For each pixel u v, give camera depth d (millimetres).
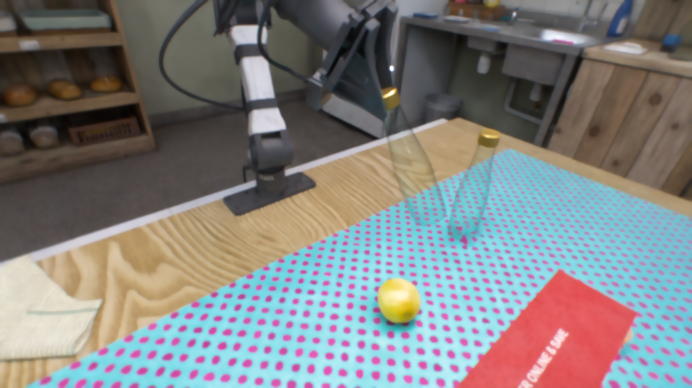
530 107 2378
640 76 1407
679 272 637
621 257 662
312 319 508
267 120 666
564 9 2052
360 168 897
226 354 457
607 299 289
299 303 531
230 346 466
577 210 788
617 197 846
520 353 243
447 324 514
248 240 644
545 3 2115
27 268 543
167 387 418
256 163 694
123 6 2296
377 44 443
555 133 1716
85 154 2179
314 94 482
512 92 2403
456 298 556
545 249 669
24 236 1648
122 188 2022
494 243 675
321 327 498
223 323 495
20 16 2011
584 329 263
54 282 540
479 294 566
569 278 307
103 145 2220
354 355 465
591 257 657
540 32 1980
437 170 911
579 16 2009
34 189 1966
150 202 1925
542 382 227
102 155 2241
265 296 538
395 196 796
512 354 242
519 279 599
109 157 2272
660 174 1459
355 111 2738
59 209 1830
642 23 1805
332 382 434
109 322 488
